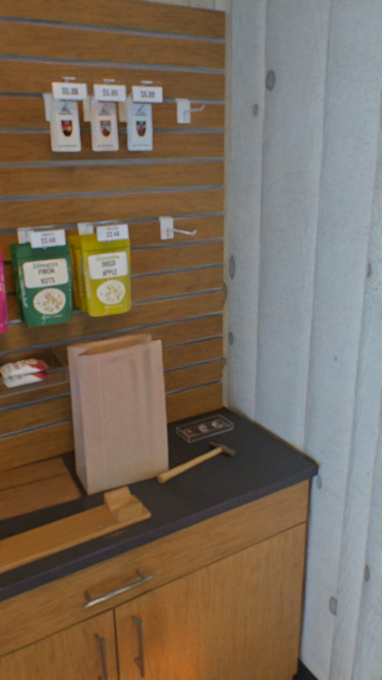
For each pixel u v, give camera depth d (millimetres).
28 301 1300
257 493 1439
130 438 1433
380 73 1175
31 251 1280
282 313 1586
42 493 1423
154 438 1469
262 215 1583
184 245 1636
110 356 1339
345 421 1449
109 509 1334
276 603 1632
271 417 1719
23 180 1353
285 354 1607
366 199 1265
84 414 1361
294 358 1576
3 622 1163
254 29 1475
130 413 1414
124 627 1344
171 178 1556
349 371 1405
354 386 1401
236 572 1503
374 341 1319
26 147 1336
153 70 1447
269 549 1549
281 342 1613
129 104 1354
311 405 1551
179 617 1434
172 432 1728
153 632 1400
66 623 1249
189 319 1731
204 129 1583
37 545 1226
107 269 1379
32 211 1383
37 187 1374
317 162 1370
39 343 1485
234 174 1658
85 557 1209
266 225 1576
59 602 1224
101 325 1566
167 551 1350
